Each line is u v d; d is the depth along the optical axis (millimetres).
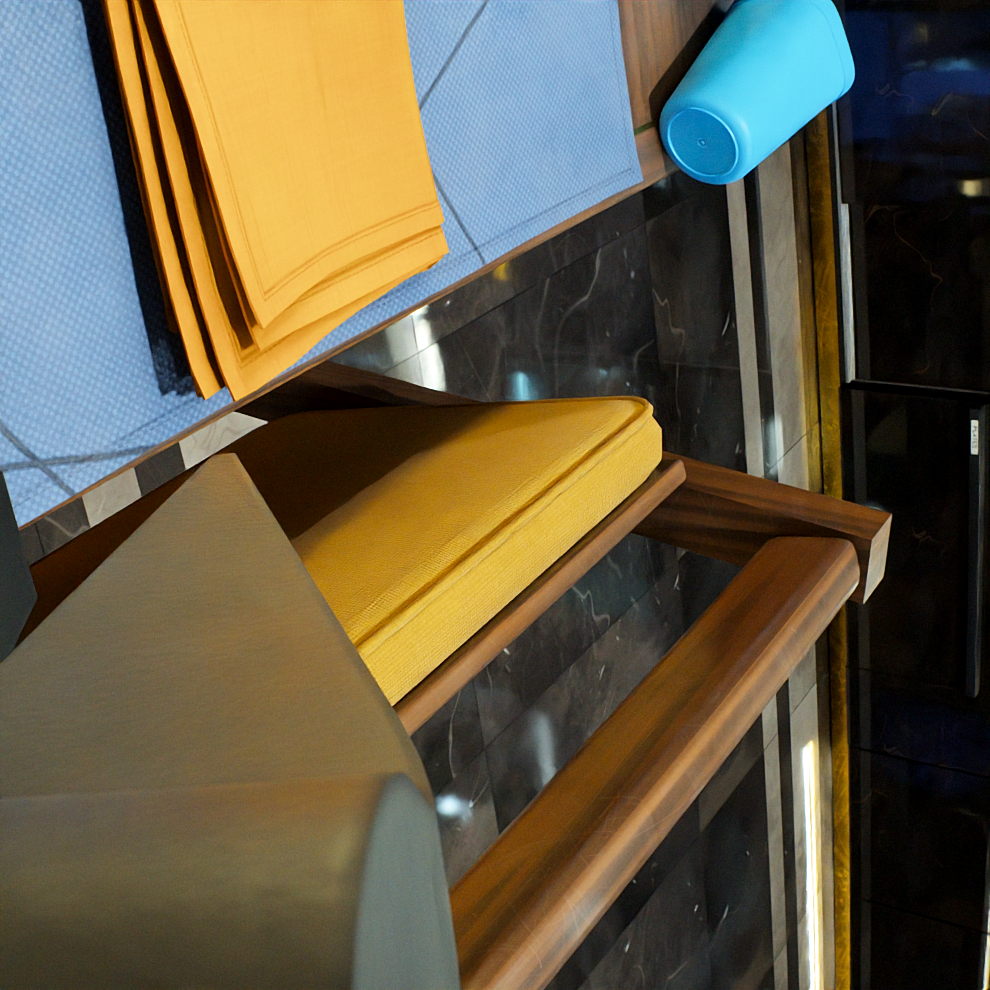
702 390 2431
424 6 507
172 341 431
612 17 613
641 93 649
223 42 405
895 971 3367
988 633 2827
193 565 67
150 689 51
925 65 2411
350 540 552
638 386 2240
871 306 2698
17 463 389
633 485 611
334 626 56
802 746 3092
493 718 2022
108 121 398
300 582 62
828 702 3192
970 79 2376
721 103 633
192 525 75
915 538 2834
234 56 409
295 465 656
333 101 459
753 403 2616
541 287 1971
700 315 2387
